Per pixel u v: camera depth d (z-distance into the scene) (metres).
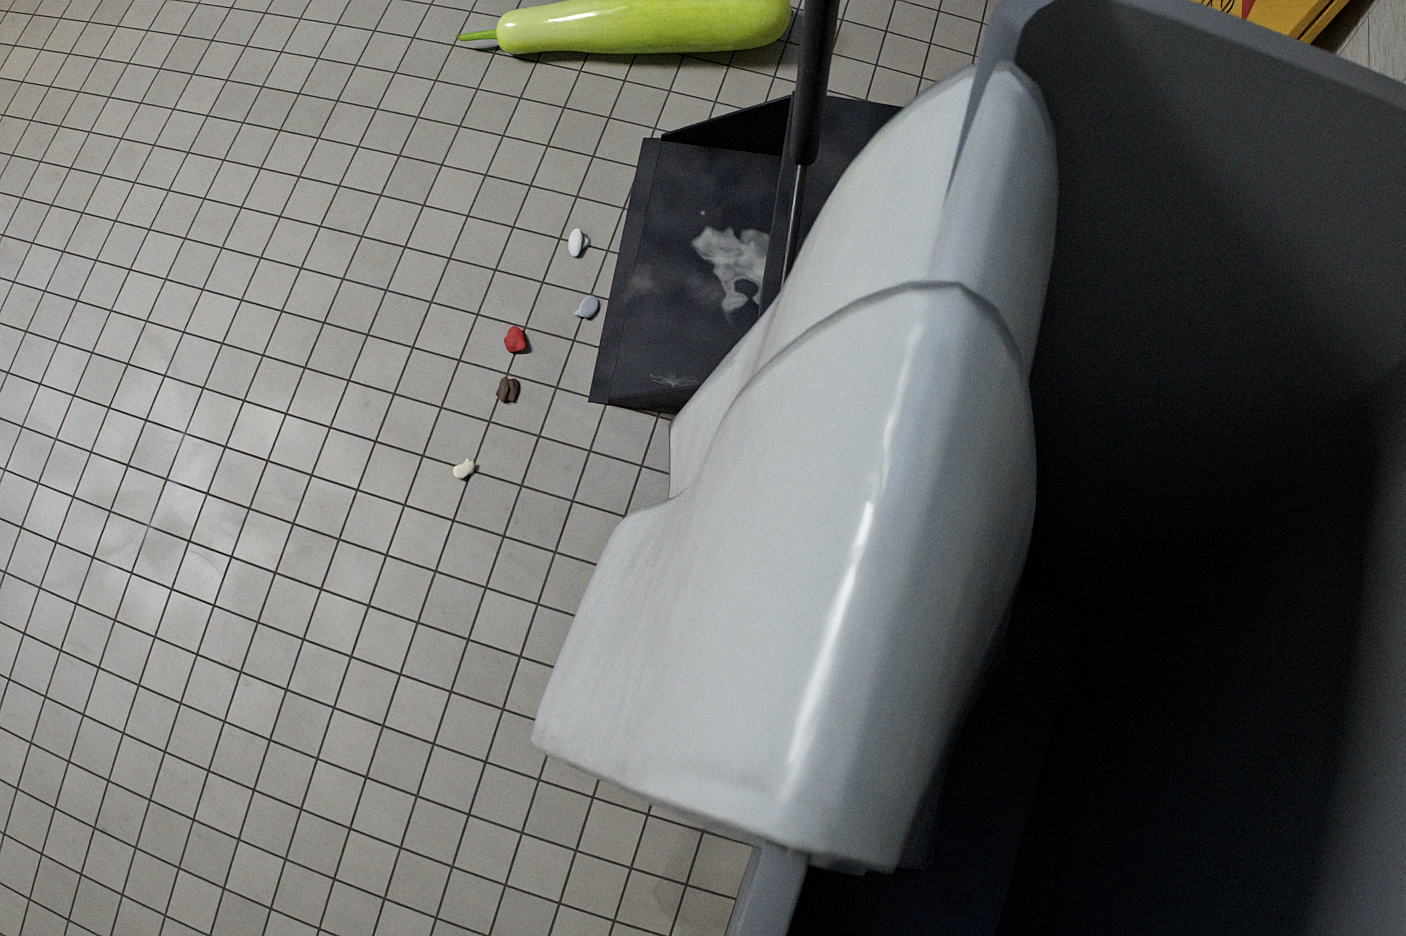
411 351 1.148
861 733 0.295
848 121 1.078
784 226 1.046
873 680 0.298
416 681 1.057
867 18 1.260
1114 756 0.853
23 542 1.095
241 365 1.146
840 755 0.291
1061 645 1.058
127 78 1.255
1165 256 0.503
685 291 1.159
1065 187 0.482
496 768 1.035
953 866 1.003
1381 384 0.532
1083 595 1.019
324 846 1.013
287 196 1.201
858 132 1.074
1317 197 0.424
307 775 1.032
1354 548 0.566
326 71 1.247
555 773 1.034
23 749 1.034
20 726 1.040
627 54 1.246
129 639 1.067
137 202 1.204
